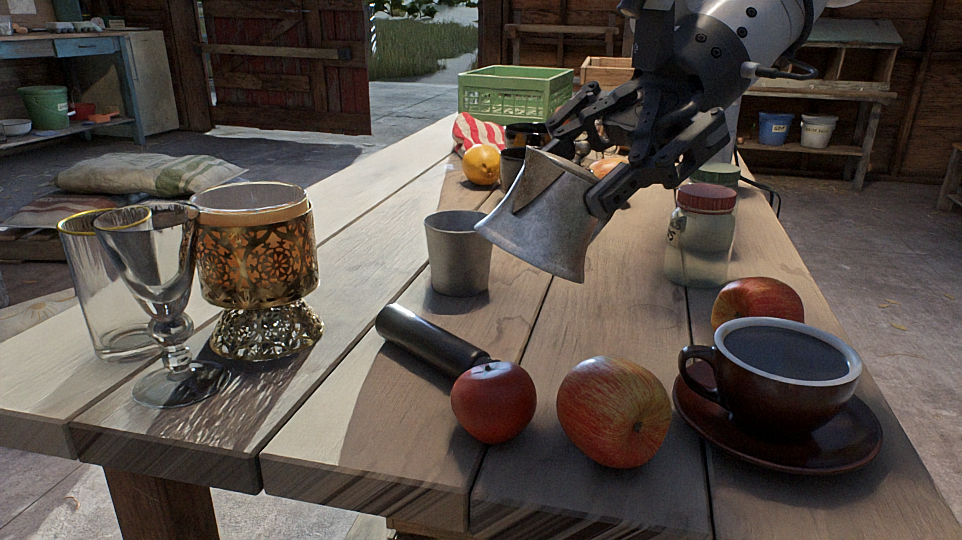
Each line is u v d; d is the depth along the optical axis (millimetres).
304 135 5539
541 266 416
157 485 638
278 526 1404
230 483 466
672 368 577
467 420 446
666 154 408
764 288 566
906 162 4506
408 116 6603
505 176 1017
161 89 5250
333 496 452
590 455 431
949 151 4421
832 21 4104
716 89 445
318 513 1443
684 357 477
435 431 482
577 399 430
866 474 449
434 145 1472
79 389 522
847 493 431
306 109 5396
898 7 4165
